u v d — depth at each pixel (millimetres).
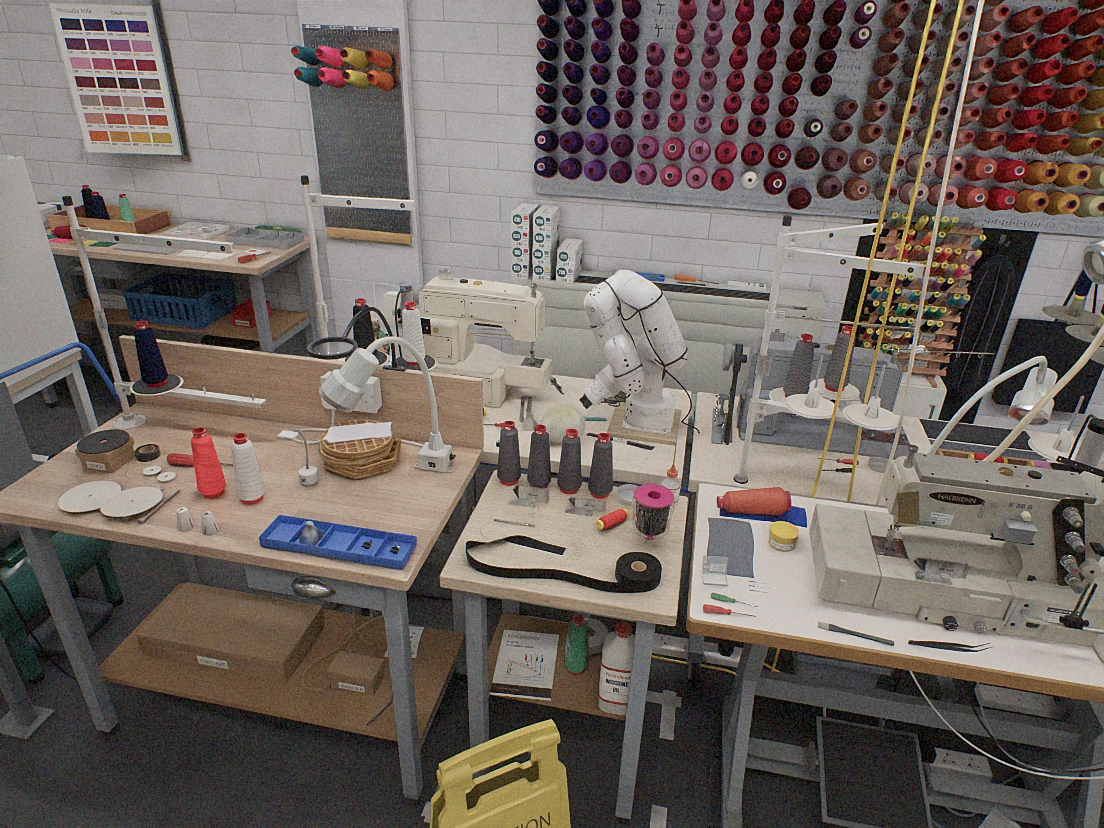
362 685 1967
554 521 1750
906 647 1412
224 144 3352
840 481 1939
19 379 2414
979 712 1822
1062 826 1859
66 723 2107
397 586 1509
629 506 1812
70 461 1837
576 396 2318
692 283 3151
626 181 3031
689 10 2595
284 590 1624
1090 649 1422
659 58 2719
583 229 3202
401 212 3262
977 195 2682
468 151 3144
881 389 2019
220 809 1898
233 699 1955
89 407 2733
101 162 3520
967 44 2598
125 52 3184
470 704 1800
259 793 1940
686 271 3195
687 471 3367
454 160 3174
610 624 2513
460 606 2141
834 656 1428
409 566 1533
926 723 1855
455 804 1343
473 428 1920
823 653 1430
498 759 1361
